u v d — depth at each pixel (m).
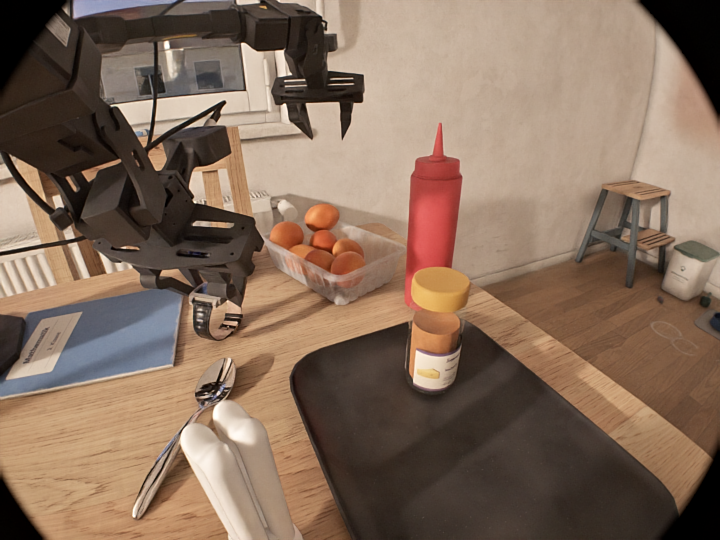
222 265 0.272
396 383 0.308
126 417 0.284
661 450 0.236
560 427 0.258
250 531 0.138
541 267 2.036
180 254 0.284
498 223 1.730
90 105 0.148
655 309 1.638
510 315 0.402
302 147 1.173
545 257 2.029
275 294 0.456
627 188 1.805
